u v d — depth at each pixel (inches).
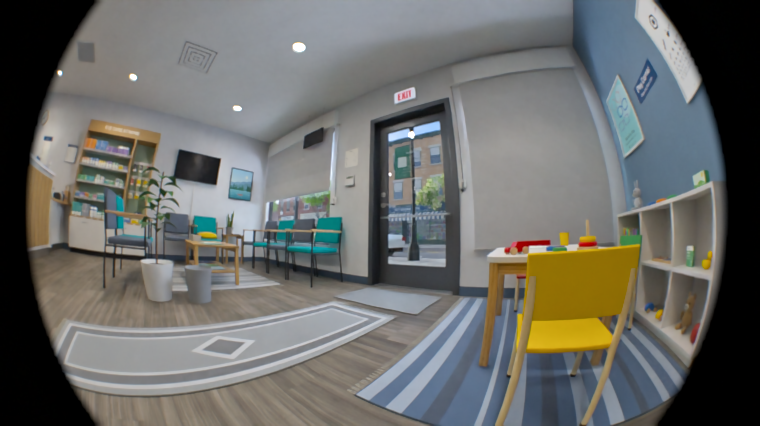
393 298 79.16
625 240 28.08
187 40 52.14
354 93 120.45
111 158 65.17
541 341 16.39
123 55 32.46
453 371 28.86
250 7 49.58
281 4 52.61
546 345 15.24
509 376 23.52
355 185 117.03
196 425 9.73
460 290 79.80
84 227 41.33
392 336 45.72
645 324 15.81
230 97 107.96
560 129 59.72
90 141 42.32
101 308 17.74
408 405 21.33
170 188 110.71
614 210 46.46
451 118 88.33
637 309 21.50
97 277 29.66
